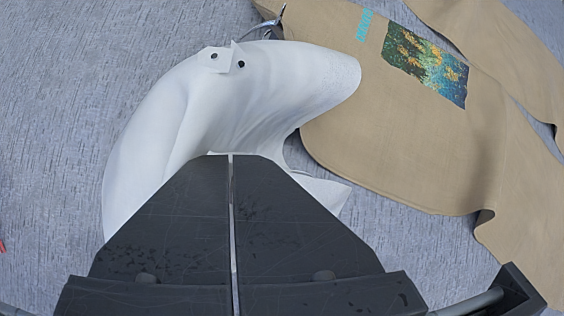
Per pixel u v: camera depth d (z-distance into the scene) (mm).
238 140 163
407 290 53
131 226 75
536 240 275
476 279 252
